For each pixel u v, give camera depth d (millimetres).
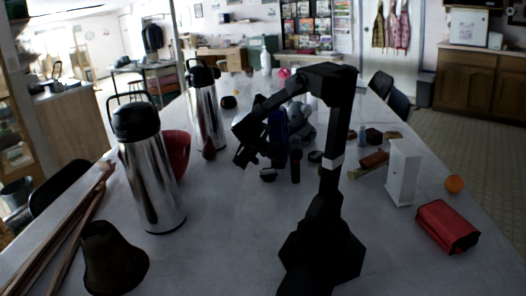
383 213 804
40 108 2300
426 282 568
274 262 682
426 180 928
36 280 628
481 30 2858
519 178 2035
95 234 599
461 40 3060
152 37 7482
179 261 702
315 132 1272
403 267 618
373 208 830
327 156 537
